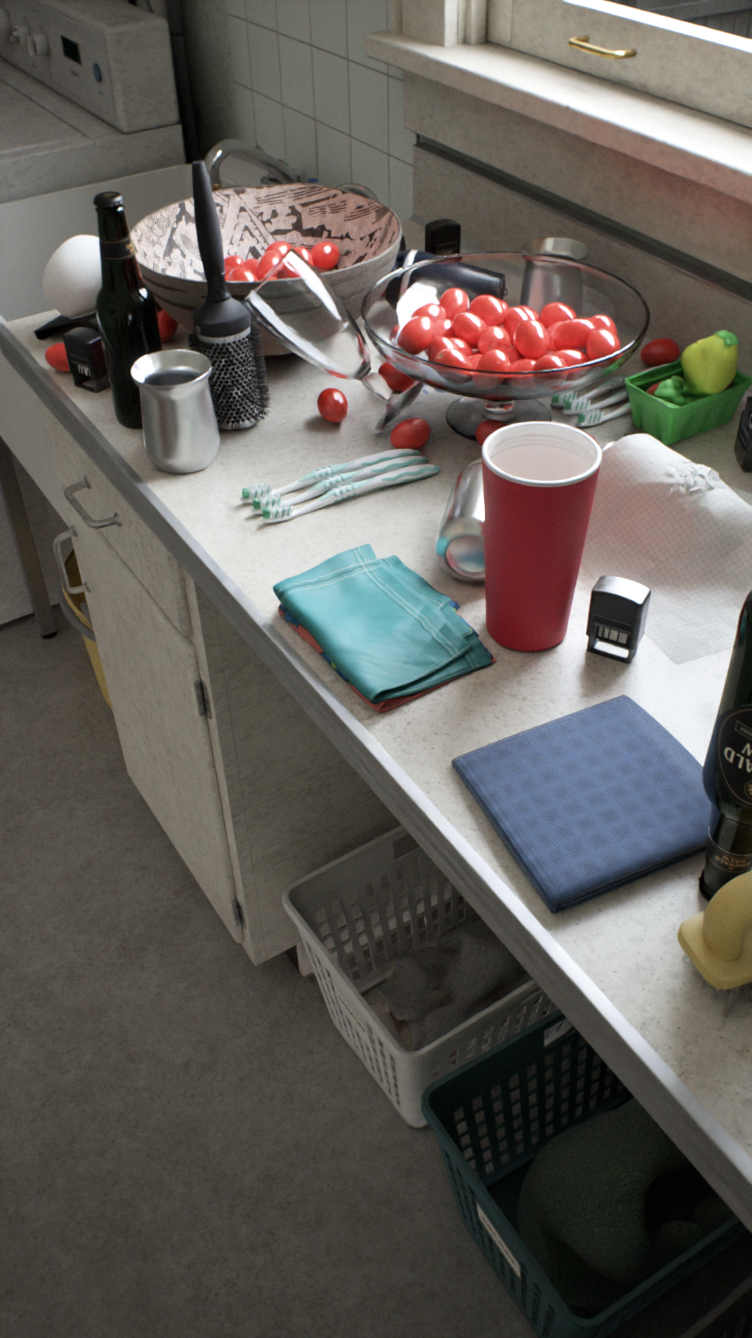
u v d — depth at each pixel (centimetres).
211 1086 160.7
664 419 111.0
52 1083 161.4
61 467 145.6
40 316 139.4
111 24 182.8
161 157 198.1
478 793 77.7
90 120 199.8
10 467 208.9
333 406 115.8
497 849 75.5
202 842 157.1
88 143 190.1
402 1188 149.3
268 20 177.7
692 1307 137.2
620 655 89.8
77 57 196.4
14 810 200.5
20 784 205.2
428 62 138.8
